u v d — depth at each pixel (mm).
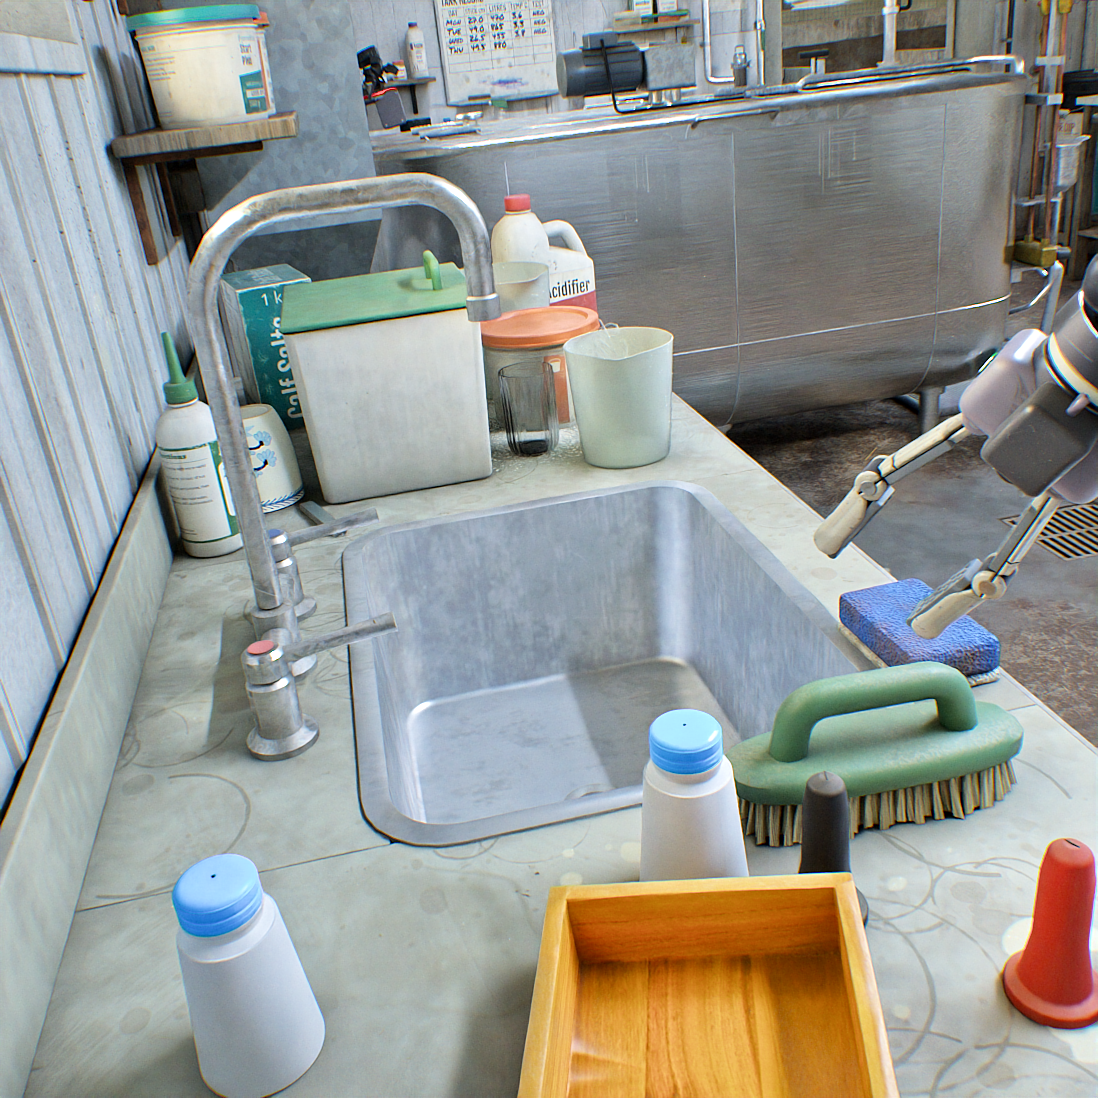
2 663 653
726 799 557
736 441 3850
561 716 1134
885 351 3186
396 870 642
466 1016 538
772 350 3108
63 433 871
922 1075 481
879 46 9494
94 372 1010
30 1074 534
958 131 2968
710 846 559
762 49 5339
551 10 5177
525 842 653
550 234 1654
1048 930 488
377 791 711
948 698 620
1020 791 647
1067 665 2343
